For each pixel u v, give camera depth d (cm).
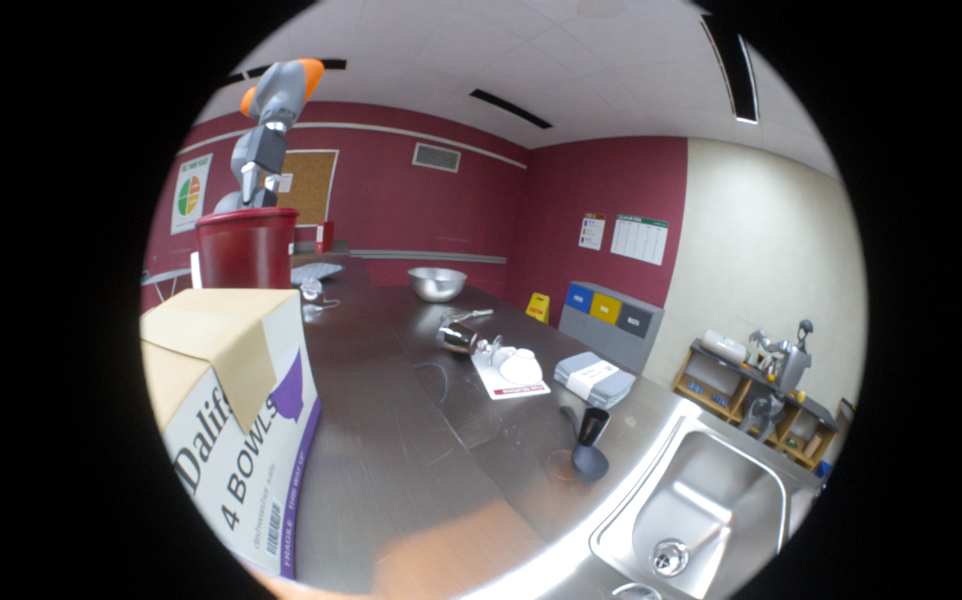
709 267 155.7
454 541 9.3
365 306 41.8
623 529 19.6
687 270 174.1
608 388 47.2
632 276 222.4
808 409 49.5
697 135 128.4
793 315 87.2
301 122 130.4
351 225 224.0
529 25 66.4
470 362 58.4
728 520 22.4
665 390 56.3
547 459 32.9
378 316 38.7
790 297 89.4
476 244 333.0
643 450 34.8
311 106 127.1
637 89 107.7
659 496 38.7
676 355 187.0
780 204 82.6
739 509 21.9
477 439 35.2
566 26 61.5
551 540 19.1
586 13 44.7
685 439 38.6
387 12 39.8
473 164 282.3
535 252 333.0
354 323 34.1
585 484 28.1
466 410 41.6
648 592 8.8
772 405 71.9
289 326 11.8
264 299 10.2
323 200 190.9
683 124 124.5
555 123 215.3
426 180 256.4
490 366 57.9
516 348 70.3
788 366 64.8
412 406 20.6
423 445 16.5
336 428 15.1
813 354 65.6
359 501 10.0
